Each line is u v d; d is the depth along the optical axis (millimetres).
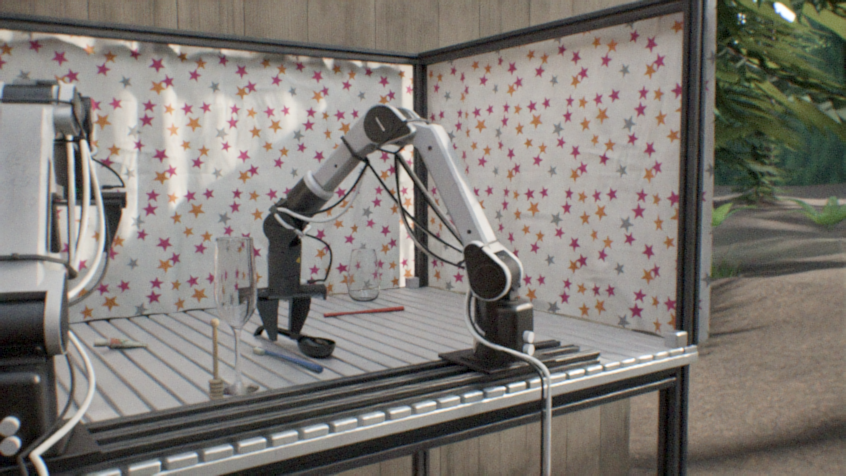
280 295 1291
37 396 742
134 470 791
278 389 1002
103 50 1563
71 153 962
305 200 1222
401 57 1923
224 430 856
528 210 1682
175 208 1661
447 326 1501
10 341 752
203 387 1088
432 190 2006
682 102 1292
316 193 1216
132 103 1601
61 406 1001
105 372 1171
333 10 1989
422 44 2166
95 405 1005
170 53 1633
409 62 1929
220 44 1650
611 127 1482
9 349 750
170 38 1589
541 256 1660
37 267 785
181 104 1661
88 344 1371
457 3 2229
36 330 757
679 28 1340
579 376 1162
